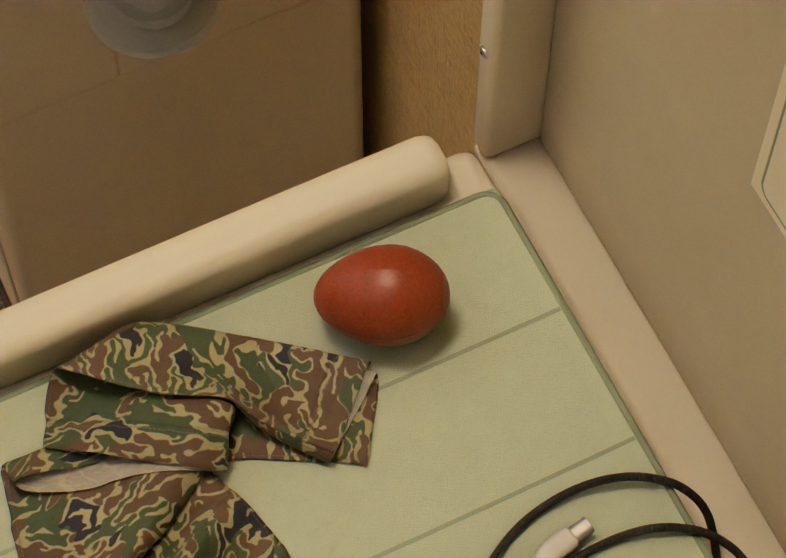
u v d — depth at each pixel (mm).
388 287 1214
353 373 1242
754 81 1028
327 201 1272
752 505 1274
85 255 1741
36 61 1488
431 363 1255
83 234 1712
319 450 1216
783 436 1184
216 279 1264
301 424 1229
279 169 1772
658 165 1202
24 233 1669
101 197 1678
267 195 1799
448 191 1324
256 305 1273
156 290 1248
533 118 1365
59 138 1582
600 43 1211
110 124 1598
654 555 1200
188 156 1688
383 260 1222
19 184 1608
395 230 1297
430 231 1297
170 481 1204
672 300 1271
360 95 1740
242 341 1248
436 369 1254
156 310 1261
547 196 1374
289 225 1266
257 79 1642
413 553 1200
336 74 1689
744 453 1257
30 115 1540
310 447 1217
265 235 1262
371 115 1849
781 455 1198
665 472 1287
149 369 1232
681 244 1218
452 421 1238
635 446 1231
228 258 1257
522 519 1205
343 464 1225
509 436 1234
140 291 1245
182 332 1246
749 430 1233
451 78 1567
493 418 1239
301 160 1776
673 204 1204
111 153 1632
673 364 1319
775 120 1022
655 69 1147
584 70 1255
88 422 1227
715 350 1235
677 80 1123
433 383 1250
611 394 1247
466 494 1217
